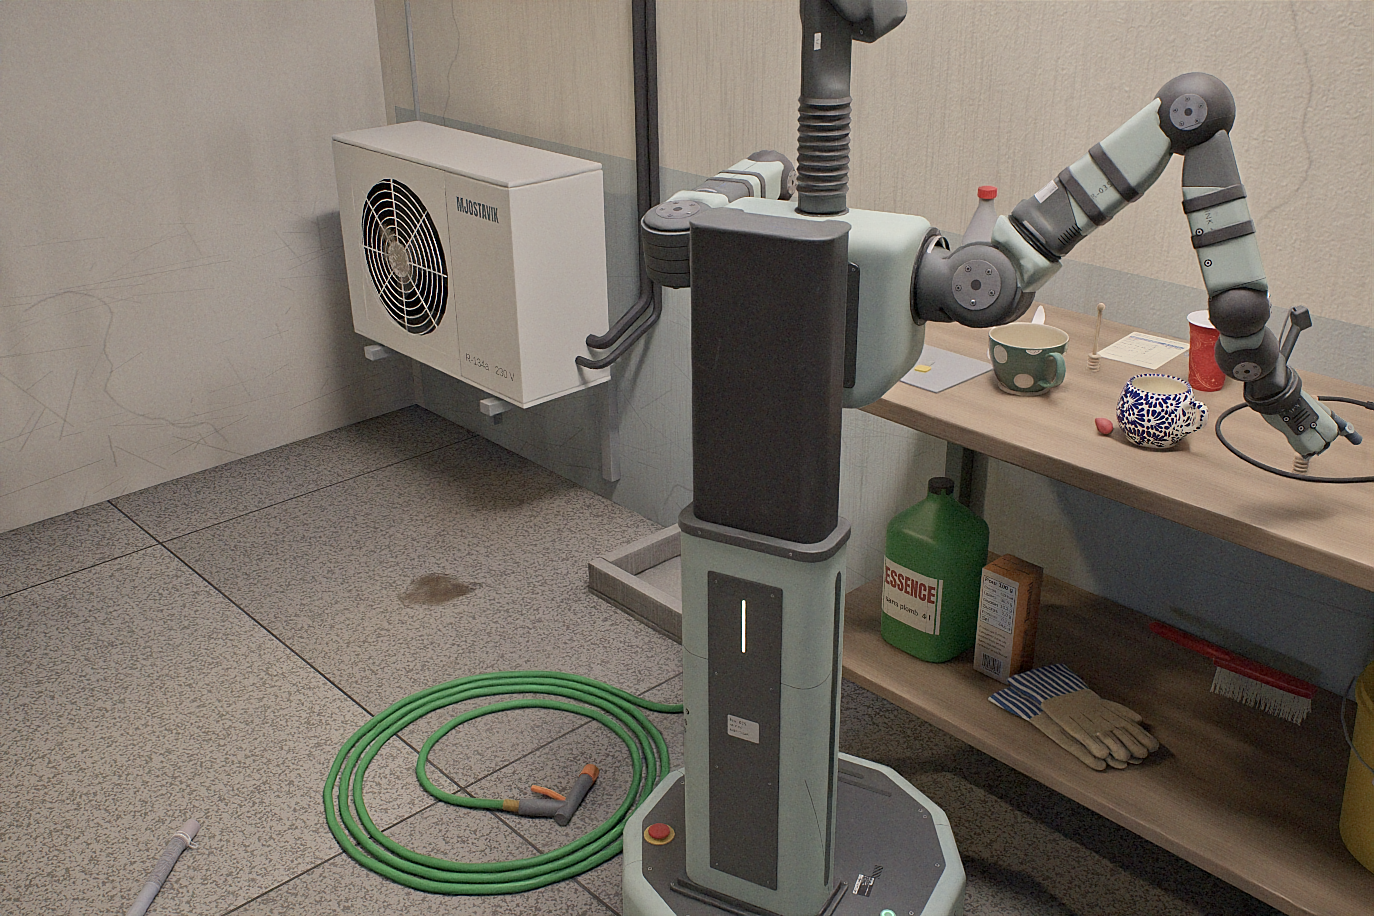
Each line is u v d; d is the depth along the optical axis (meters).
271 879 2.350
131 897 2.315
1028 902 2.275
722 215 1.589
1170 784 2.045
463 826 2.470
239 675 2.931
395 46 3.816
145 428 3.745
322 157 3.864
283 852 2.413
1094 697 2.200
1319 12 1.970
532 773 2.608
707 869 1.928
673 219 1.781
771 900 1.890
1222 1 2.069
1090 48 2.253
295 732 2.740
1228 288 1.505
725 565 1.705
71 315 3.515
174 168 3.583
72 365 3.555
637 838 2.070
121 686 2.899
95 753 2.685
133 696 2.864
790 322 1.545
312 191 3.875
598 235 3.186
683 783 2.188
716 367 1.617
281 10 3.653
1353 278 2.046
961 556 2.275
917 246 1.626
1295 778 2.054
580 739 2.705
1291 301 2.127
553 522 3.572
